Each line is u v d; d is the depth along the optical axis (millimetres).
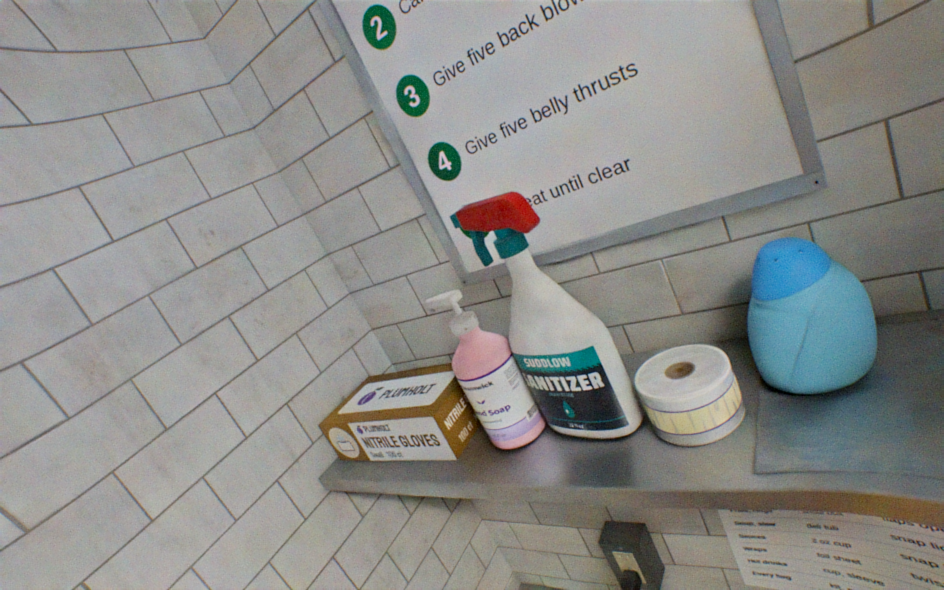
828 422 421
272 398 746
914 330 469
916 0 403
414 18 594
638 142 543
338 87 699
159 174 683
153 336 637
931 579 633
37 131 581
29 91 586
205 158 741
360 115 704
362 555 808
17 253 543
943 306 484
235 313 729
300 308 815
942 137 429
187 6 759
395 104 663
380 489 687
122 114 657
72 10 640
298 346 798
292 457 751
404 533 883
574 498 507
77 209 595
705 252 570
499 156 627
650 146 539
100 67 647
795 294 429
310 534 746
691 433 469
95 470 556
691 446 477
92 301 589
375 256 824
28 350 533
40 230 562
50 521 521
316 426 793
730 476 424
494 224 501
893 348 460
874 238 482
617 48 508
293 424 764
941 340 447
